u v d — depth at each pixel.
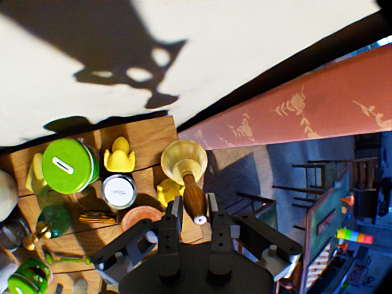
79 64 0.141
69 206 0.330
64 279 0.287
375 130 0.134
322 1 0.084
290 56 0.227
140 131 0.408
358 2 0.061
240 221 0.111
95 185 0.359
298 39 0.169
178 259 0.074
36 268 0.232
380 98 0.108
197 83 0.303
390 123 0.105
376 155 2.082
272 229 0.093
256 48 0.196
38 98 0.164
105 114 0.342
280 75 0.328
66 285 0.284
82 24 0.090
